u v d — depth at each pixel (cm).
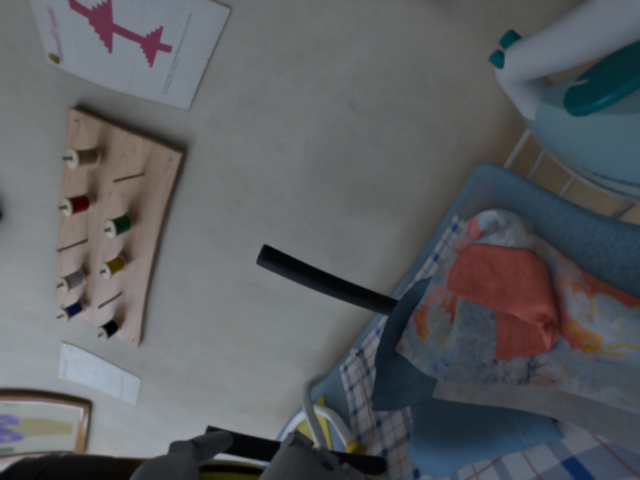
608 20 11.7
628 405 13.2
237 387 59.1
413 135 38.7
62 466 18.8
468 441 18.6
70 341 52.7
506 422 17.5
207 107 35.4
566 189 23.4
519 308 20.4
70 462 19.1
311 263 46.6
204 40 30.9
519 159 40.4
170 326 51.0
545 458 15.6
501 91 35.6
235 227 43.3
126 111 34.0
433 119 37.7
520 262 22.9
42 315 49.1
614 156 15.3
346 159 39.9
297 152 39.1
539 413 15.9
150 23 29.2
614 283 15.9
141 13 28.7
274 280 47.6
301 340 53.5
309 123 37.5
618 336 14.4
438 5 30.2
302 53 33.2
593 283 16.3
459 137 38.9
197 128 36.6
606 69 15.7
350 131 38.2
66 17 28.7
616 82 14.9
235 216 42.6
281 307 50.0
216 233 43.5
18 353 53.5
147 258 43.0
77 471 18.8
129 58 30.7
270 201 41.9
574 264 18.4
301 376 58.0
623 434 13.3
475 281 27.7
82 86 31.8
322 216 43.3
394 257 47.0
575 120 17.1
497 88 35.4
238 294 48.4
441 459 19.5
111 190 37.6
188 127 36.4
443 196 42.9
